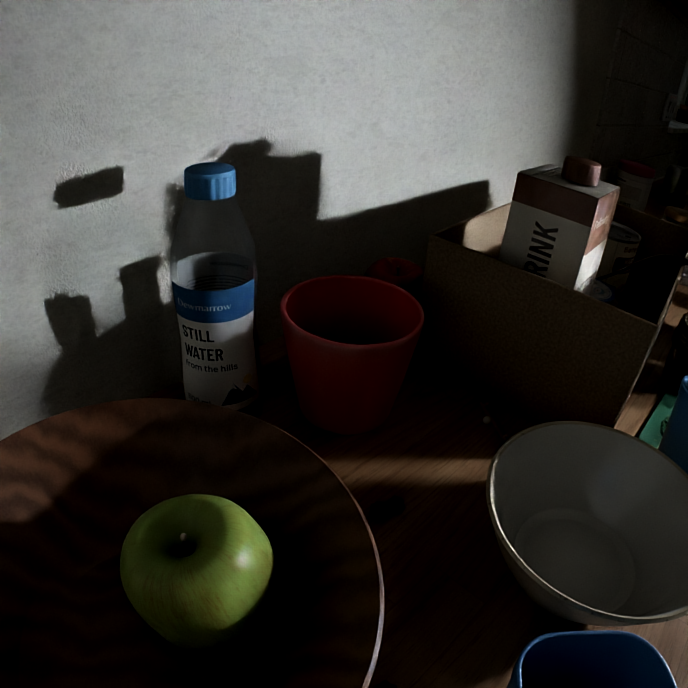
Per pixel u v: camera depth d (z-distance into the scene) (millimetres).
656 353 548
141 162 323
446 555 310
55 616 231
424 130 537
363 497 346
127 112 298
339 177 475
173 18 288
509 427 421
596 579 287
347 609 215
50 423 277
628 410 452
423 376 472
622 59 872
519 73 629
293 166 428
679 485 291
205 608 193
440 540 319
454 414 430
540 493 330
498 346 420
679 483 292
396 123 499
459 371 458
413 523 330
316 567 246
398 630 263
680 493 289
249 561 210
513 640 260
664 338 581
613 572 292
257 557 216
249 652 231
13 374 313
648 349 336
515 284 388
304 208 460
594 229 359
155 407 303
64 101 263
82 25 249
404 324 403
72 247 312
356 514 249
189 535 222
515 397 428
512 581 295
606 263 555
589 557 302
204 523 220
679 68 1247
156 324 394
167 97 314
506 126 663
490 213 501
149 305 381
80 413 288
